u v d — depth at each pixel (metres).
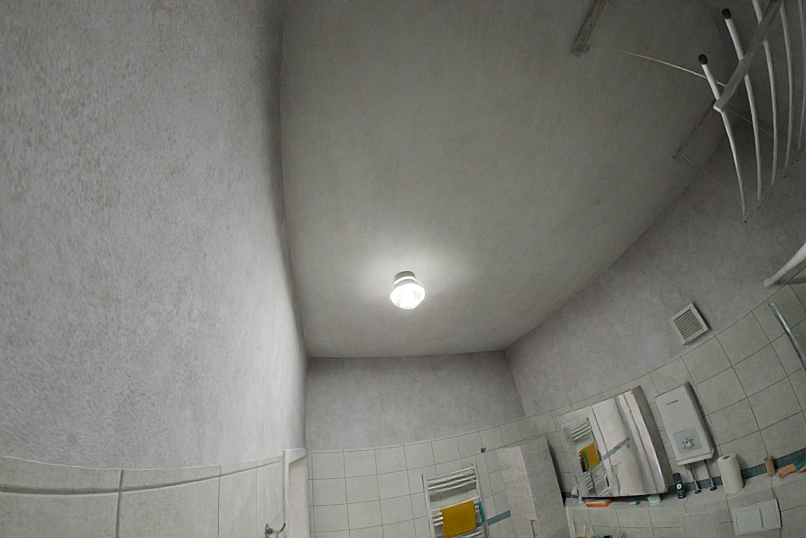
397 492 1.435
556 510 1.195
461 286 1.355
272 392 0.703
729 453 0.398
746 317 0.495
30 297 0.053
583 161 0.740
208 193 0.281
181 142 0.194
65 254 0.079
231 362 0.395
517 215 0.956
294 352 1.193
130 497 0.098
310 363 1.943
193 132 0.211
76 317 0.090
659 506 0.597
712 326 0.683
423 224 0.949
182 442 0.206
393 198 0.833
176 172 0.199
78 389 0.083
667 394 0.835
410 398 1.961
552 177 0.803
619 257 1.324
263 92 0.391
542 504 1.227
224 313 0.370
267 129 0.474
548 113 0.597
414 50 0.457
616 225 1.059
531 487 1.315
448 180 0.794
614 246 1.219
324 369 1.943
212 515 0.219
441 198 0.854
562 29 0.381
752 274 0.473
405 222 0.930
